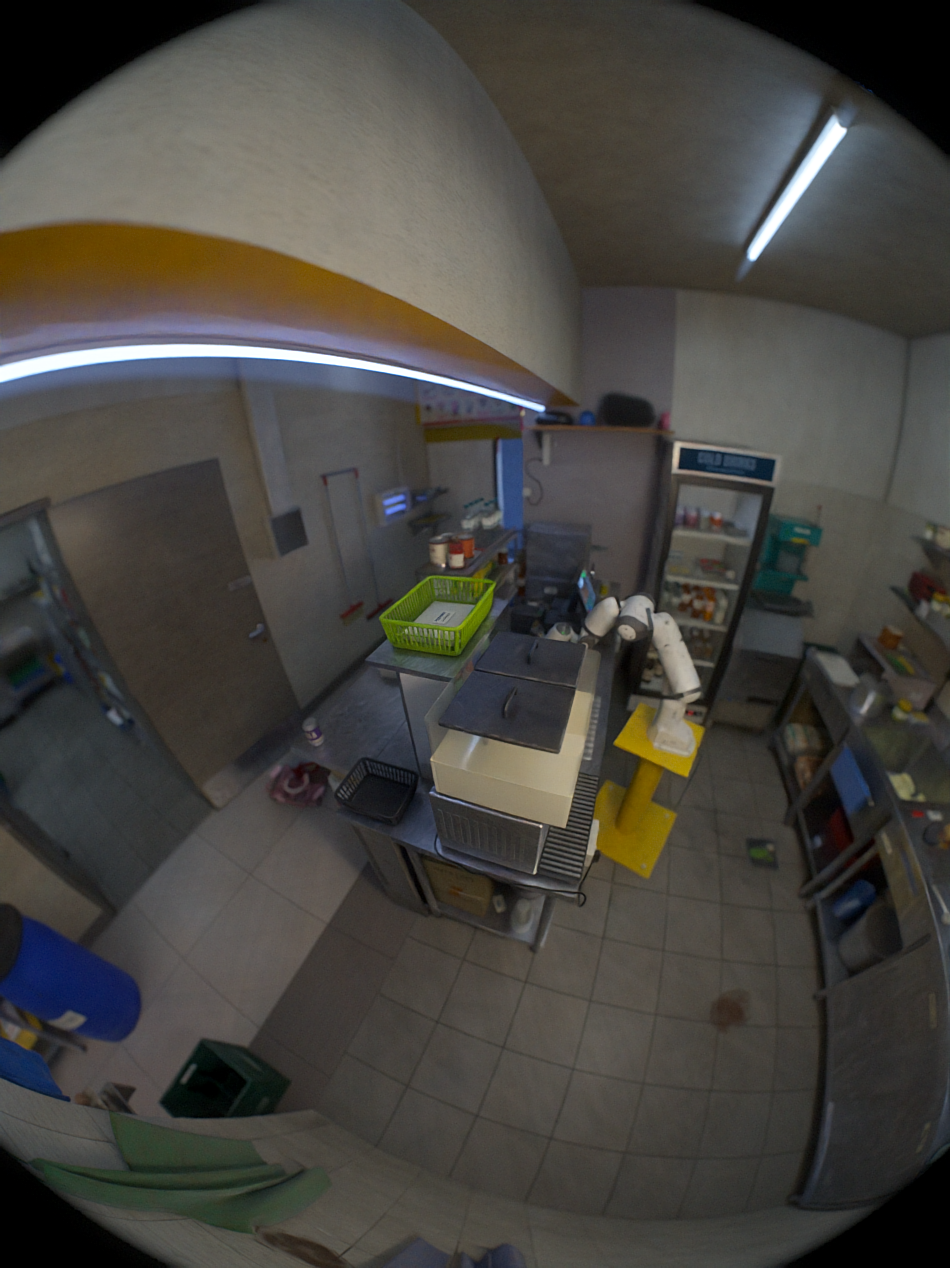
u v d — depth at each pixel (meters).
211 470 1.609
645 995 1.176
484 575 2.050
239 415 1.803
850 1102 0.380
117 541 1.291
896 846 0.846
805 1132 0.437
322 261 0.276
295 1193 0.239
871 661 1.534
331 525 2.796
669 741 1.437
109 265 0.136
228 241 0.183
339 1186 0.372
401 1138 0.742
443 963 1.382
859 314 1.106
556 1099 0.866
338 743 1.477
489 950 1.428
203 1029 0.994
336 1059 0.999
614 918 1.501
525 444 2.533
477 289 0.605
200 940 1.362
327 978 1.300
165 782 2.251
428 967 1.367
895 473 1.525
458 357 0.817
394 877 1.360
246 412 1.824
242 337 0.428
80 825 1.817
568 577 2.327
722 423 1.951
